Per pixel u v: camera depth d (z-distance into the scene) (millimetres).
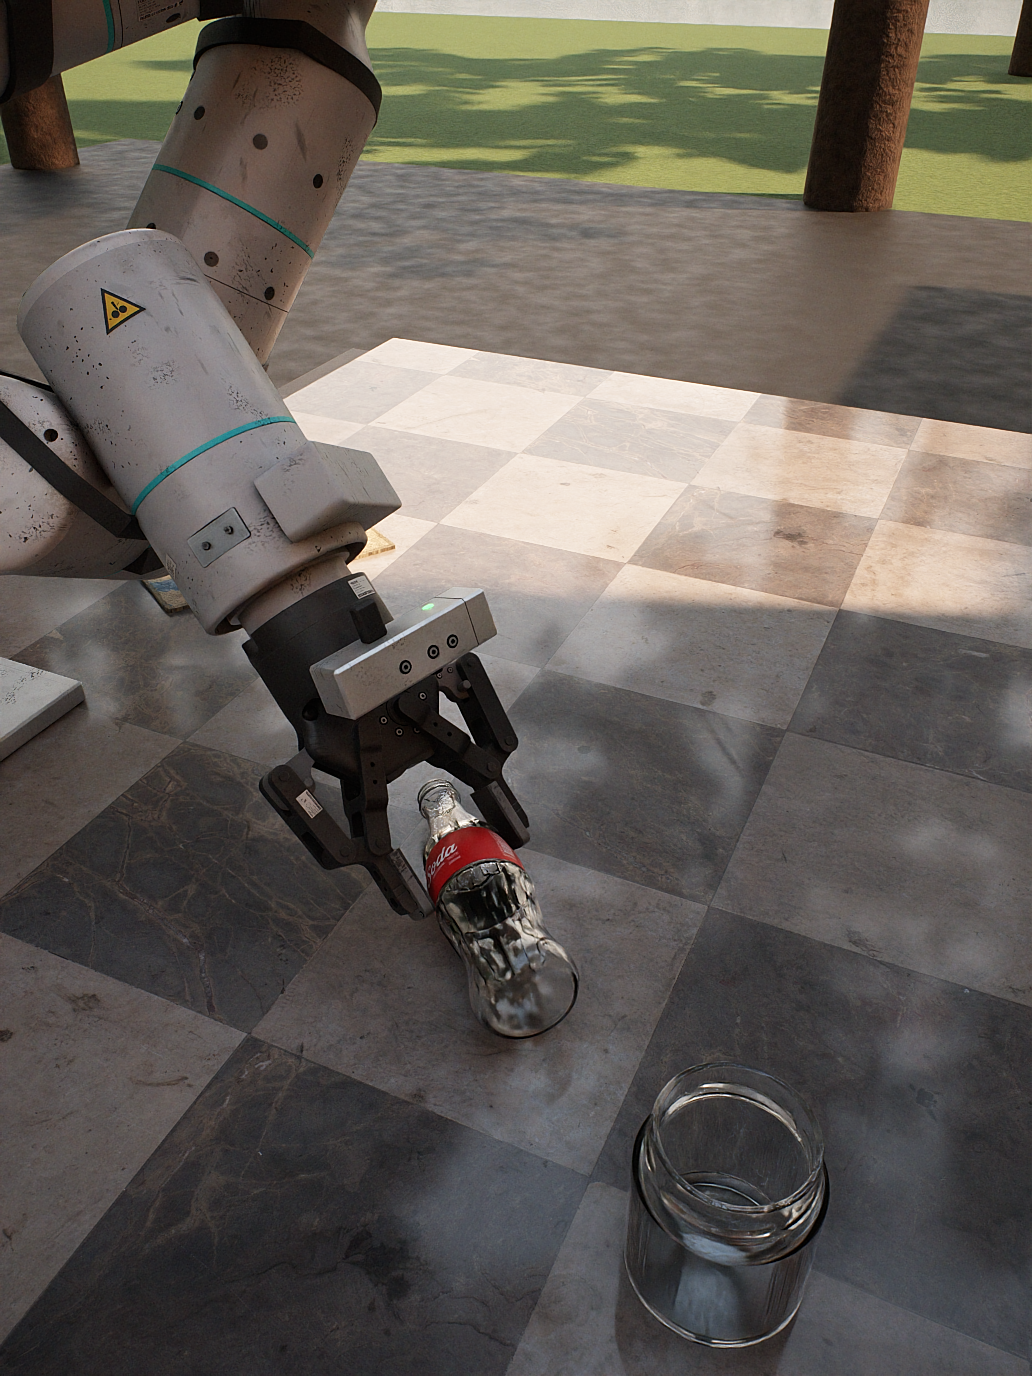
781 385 3918
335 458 557
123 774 710
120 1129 502
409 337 4352
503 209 6269
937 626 861
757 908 615
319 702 575
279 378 3960
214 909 613
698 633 852
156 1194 476
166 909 613
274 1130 502
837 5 5863
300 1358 422
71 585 910
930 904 618
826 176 6210
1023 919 609
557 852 652
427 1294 442
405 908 570
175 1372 418
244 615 578
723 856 649
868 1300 441
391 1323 433
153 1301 440
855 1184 481
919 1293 443
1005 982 573
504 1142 497
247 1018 553
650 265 5268
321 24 638
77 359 552
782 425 1202
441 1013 556
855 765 720
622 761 722
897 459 1128
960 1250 458
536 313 4622
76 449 565
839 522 1009
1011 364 4112
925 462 1122
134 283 551
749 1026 550
